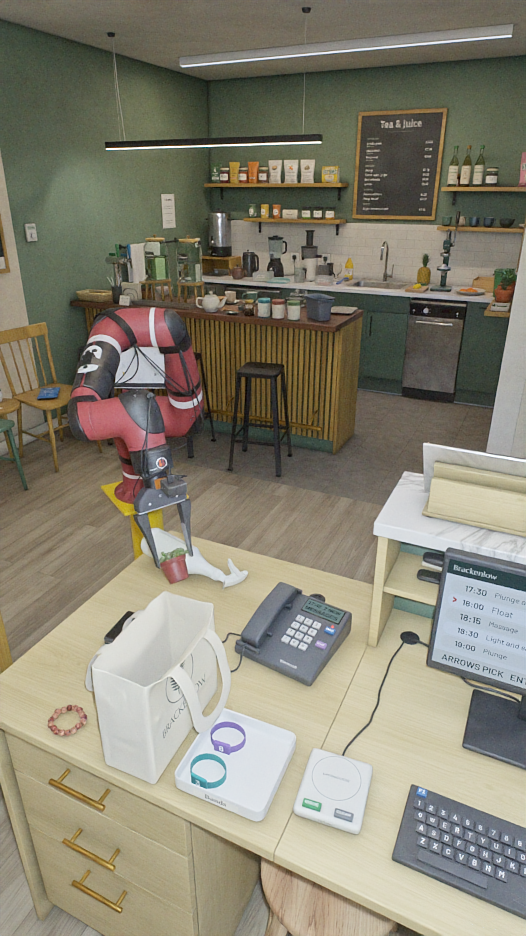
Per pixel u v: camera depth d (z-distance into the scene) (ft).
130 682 3.046
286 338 12.950
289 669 3.992
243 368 12.171
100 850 4.063
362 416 15.825
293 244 18.810
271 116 17.636
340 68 16.199
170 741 3.412
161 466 4.103
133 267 16.063
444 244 15.761
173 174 17.385
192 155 18.064
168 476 3.951
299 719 3.715
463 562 3.370
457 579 3.415
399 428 15.036
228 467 12.749
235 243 19.641
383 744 3.548
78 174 14.059
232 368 13.835
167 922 4.044
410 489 4.283
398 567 4.283
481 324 15.546
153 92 15.925
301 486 12.097
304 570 5.168
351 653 4.244
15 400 12.418
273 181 17.876
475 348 15.842
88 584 9.091
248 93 17.667
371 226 17.584
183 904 3.845
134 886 4.050
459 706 3.809
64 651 4.258
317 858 2.941
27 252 13.132
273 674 4.060
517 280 8.900
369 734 3.613
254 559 5.320
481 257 16.631
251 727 3.626
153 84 15.865
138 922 4.243
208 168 18.980
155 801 3.263
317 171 17.672
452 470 3.762
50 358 13.342
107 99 14.454
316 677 3.983
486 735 3.552
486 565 3.319
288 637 4.189
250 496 11.701
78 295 14.494
